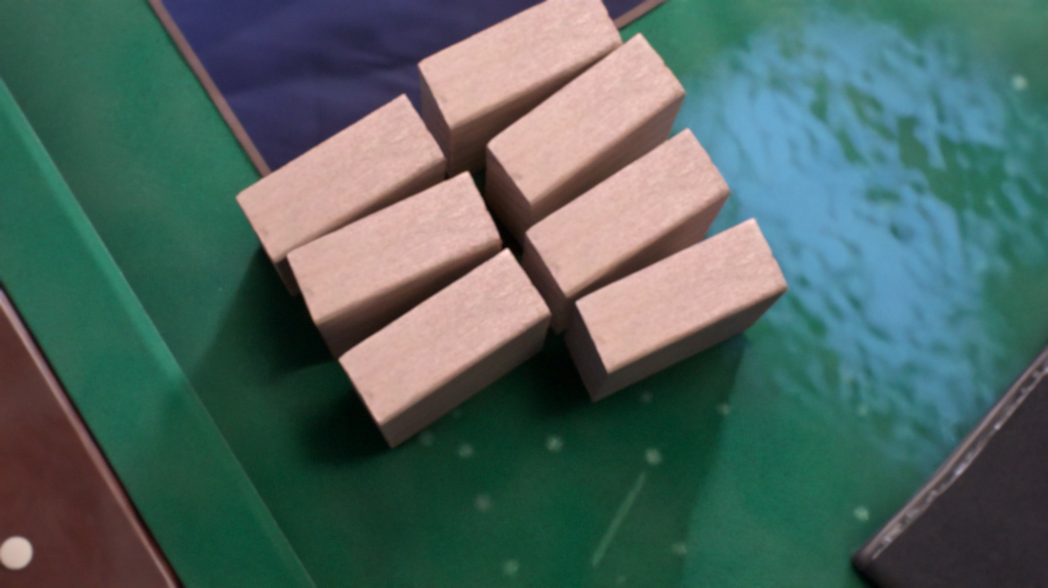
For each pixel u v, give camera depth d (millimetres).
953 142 768
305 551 714
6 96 719
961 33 781
